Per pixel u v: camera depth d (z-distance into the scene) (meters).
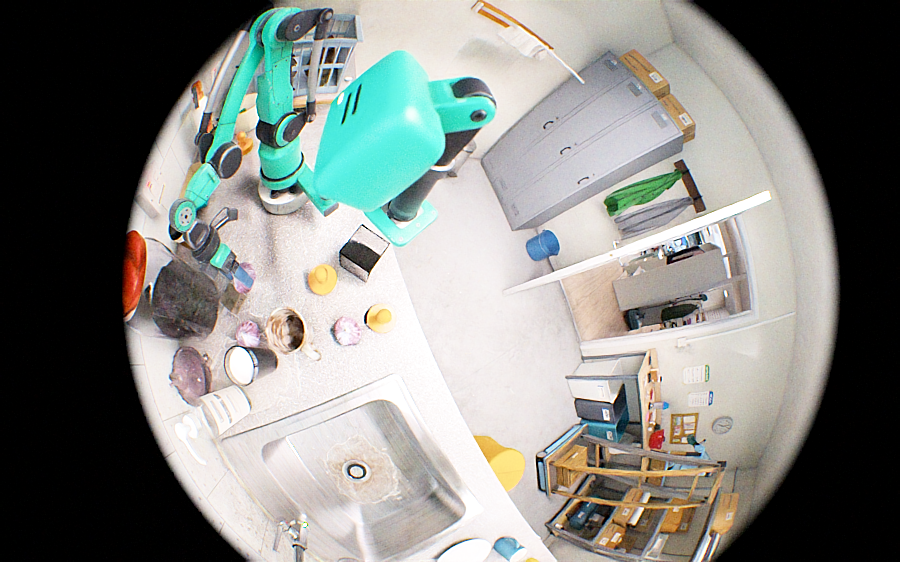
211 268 0.144
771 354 0.592
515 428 1.611
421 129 0.068
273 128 0.167
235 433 0.167
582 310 2.591
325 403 0.320
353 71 0.498
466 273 1.710
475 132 0.110
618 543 0.829
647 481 1.028
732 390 0.942
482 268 1.814
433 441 0.423
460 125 0.096
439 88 0.082
